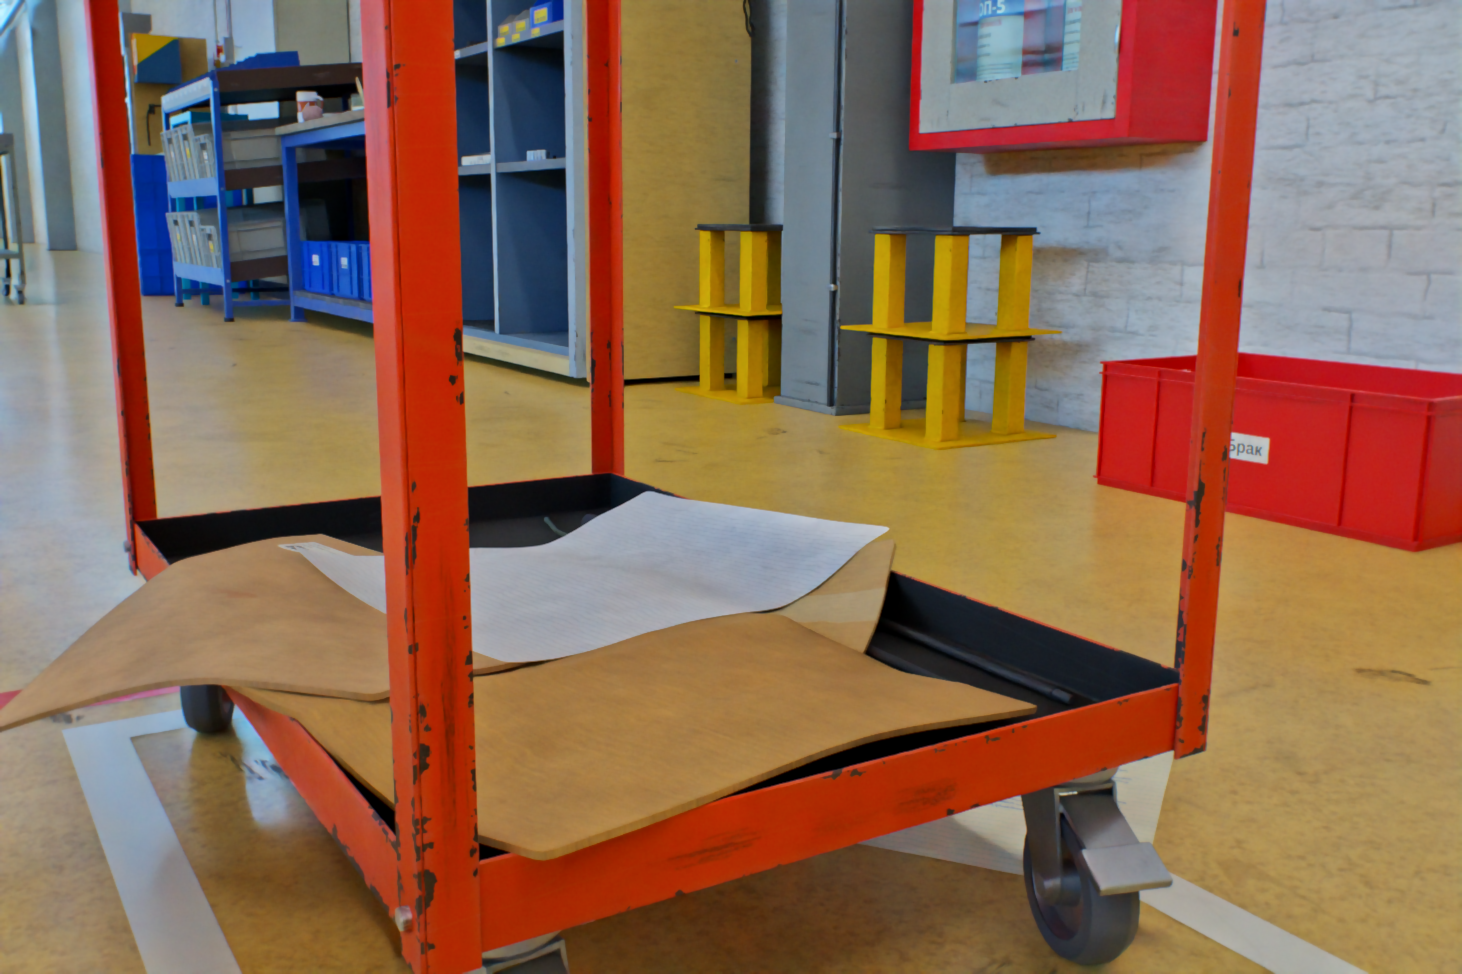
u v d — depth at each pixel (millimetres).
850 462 2594
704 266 3576
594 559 1240
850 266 3176
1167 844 1006
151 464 1242
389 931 877
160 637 908
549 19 3786
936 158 3256
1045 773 766
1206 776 1131
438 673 554
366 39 516
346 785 665
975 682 935
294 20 7102
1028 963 844
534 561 1181
